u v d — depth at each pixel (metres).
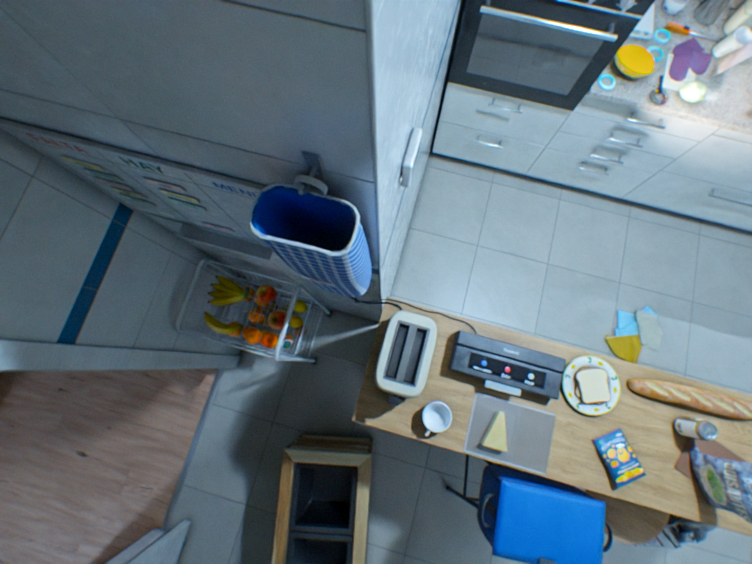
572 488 1.350
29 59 0.469
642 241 2.386
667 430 1.280
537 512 1.233
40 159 0.825
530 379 1.258
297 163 0.547
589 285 2.327
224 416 2.175
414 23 0.484
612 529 1.456
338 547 1.921
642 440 1.274
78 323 1.041
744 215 2.151
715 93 1.583
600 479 1.249
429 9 0.591
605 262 2.358
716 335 2.257
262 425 2.163
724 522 1.218
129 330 1.252
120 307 1.184
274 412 2.178
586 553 1.207
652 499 1.234
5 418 2.178
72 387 2.214
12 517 2.066
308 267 0.658
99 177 0.868
